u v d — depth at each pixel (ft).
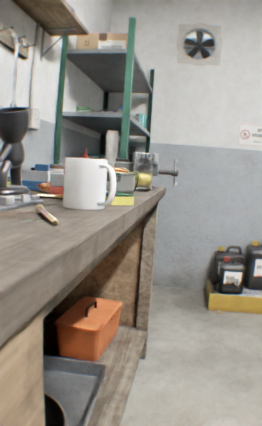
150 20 9.367
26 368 0.939
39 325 1.024
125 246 5.920
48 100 5.955
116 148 6.509
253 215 9.508
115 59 6.470
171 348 6.462
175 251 9.936
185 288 10.000
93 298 5.880
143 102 9.646
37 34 5.075
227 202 9.582
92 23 7.881
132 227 3.324
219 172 9.533
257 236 9.548
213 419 4.395
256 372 5.624
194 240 9.824
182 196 9.752
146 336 5.949
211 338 6.933
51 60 5.865
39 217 1.789
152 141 9.721
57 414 2.626
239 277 8.389
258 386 5.194
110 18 9.443
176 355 6.200
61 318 4.975
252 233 9.561
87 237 1.400
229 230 9.650
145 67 9.534
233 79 9.210
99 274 6.040
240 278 8.389
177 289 9.920
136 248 5.896
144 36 9.442
